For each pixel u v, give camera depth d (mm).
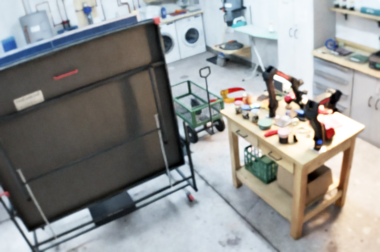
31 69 2083
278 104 2630
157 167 2927
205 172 3572
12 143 2202
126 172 2786
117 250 2793
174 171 3665
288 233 2681
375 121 3326
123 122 2590
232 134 2946
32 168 2350
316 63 3818
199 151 3924
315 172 2805
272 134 2458
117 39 2305
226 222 2911
